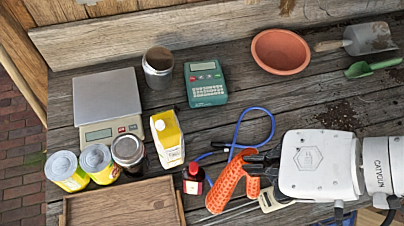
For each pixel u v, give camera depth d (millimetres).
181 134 625
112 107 816
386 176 332
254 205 734
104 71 933
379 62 948
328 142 394
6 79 1972
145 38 903
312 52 999
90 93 838
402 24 1083
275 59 967
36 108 894
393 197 335
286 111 885
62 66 912
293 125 853
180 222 689
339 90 922
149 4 836
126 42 896
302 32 1043
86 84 853
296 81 935
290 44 977
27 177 1636
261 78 937
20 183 1617
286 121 859
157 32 894
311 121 862
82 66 935
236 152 806
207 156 797
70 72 928
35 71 943
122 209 712
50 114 849
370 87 931
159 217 706
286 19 994
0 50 733
